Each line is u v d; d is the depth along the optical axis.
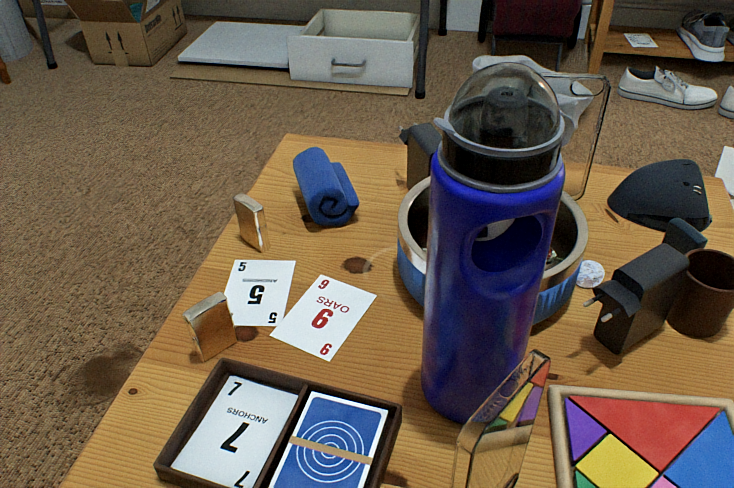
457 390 0.425
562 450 0.429
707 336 0.516
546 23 1.812
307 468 0.420
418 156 0.629
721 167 1.488
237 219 0.620
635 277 0.458
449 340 0.396
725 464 0.415
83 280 1.248
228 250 0.625
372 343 0.526
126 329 1.142
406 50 1.778
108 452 0.452
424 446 0.449
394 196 0.688
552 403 0.460
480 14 2.005
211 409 0.473
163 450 0.430
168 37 2.121
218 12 2.384
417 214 0.585
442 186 0.328
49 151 1.645
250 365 0.486
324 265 0.604
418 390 0.487
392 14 2.043
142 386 0.498
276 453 0.430
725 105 1.660
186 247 1.319
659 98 1.733
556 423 0.446
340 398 0.471
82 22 1.970
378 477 0.411
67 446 0.955
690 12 1.939
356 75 1.861
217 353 0.520
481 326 0.375
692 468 0.414
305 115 1.752
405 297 0.567
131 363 1.079
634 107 1.736
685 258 0.474
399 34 2.081
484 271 0.359
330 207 0.628
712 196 0.671
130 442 0.458
